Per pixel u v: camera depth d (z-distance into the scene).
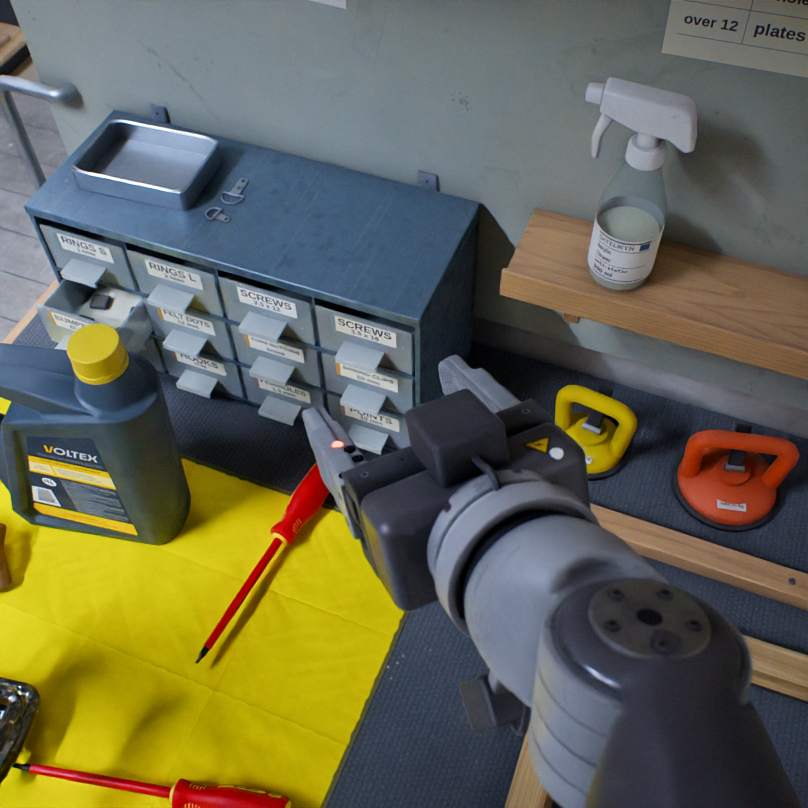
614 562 0.322
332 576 0.970
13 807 0.839
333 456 0.434
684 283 0.876
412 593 0.385
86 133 1.122
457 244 0.924
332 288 0.890
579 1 0.760
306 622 0.940
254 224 0.945
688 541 0.965
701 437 0.961
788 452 0.949
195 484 1.041
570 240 0.913
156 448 0.872
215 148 0.982
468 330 1.097
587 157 0.873
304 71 0.923
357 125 0.950
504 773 0.851
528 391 1.113
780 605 0.945
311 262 0.911
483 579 0.335
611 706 0.269
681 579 0.964
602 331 1.043
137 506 0.927
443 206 0.957
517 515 0.356
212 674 0.910
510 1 0.783
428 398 1.000
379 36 0.859
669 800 0.234
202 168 0.965
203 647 0.905
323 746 0.866
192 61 0.970
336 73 0.910
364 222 0.945
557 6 0.771
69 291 1.078
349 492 0.403
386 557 0.375
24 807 0.839
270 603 0.953
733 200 0.848
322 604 0.952
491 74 0.844
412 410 0.396
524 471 0.375
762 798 0.235
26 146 1.153
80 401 0.818
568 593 0.314
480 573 0.338
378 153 0.968
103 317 1.083
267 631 0.935
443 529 0.366
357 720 0.880
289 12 0.877
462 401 0.394
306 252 0.920
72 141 1.144
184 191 0.940
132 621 0.944
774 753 0.259
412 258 0.913
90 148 0.987
